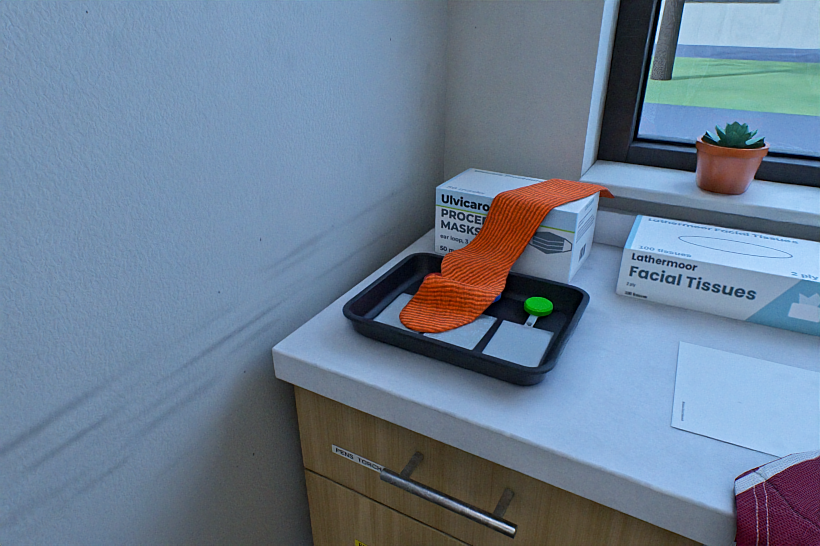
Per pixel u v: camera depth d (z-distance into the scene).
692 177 0.794
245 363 0.582
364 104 0.671
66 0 0.355
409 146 0.791
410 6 0.714
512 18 0.765
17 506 0.399
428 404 0.494
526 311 0.618
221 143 0.491
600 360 0.551
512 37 0.775
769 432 0.460
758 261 0.608
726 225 0.738
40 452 0.405
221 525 0.605
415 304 0.628
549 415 0.480
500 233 0.691
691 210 0.751
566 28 0.737
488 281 0.649
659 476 0.420
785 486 0.393
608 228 0.789
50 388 0.401
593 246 0.795
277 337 0.620
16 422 0.385
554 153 0.811
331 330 0.601
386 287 0.651
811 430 0.462
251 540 0.660
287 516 0.719
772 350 0.565
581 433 0.461
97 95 0.385
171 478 0.525
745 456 0.437
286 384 0.654
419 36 0.750
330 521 0.695
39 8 0.342
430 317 0.605
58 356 0.401
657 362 0.548
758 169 0.781
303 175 0.599
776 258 0.615
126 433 0.468
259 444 0.634
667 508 0.412
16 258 0.362
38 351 0.388
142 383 0.472
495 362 0.501
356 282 0.744
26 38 0.340
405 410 0.509
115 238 0.421
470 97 0.839
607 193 0.732
